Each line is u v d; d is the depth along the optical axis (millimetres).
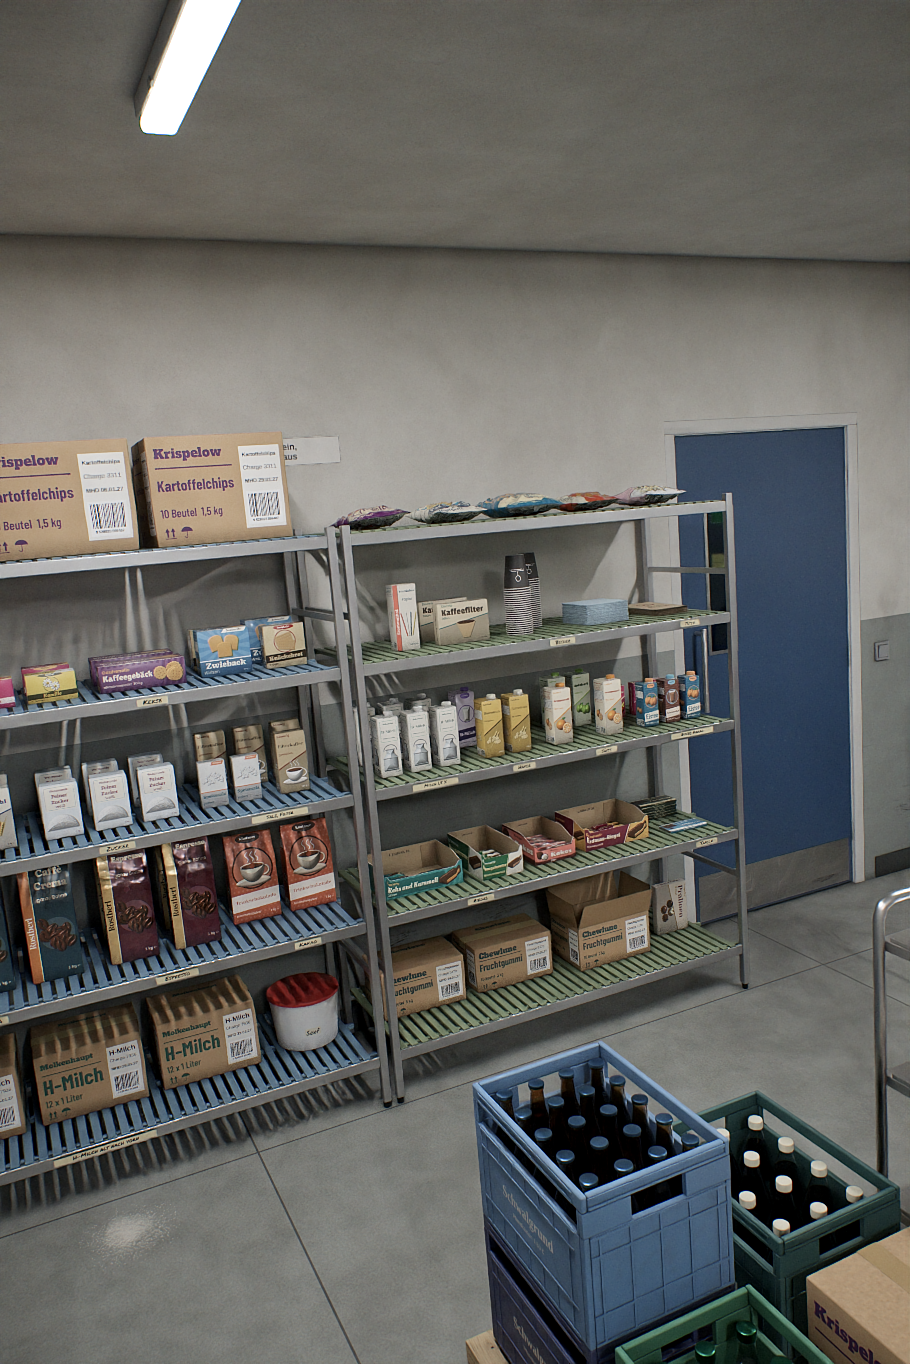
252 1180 2916
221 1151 3065
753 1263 1930
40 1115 3008
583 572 3902
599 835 3581
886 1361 1651
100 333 3096
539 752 3357
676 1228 1743
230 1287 2511
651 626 3431
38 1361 2331
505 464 3712
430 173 2737
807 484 4332
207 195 2766
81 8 1746
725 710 4287
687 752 4212
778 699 4401
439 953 3508
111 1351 2343
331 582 2947
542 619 3778
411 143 2506
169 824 3174
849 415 4364
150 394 3175
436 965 3448
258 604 3393
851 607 4500
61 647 3152
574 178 2880
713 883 4366
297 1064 3524
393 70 2088
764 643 4334
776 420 4204
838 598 4478
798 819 4529
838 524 4430
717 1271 1795
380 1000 3163
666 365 3951
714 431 4085
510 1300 1987
